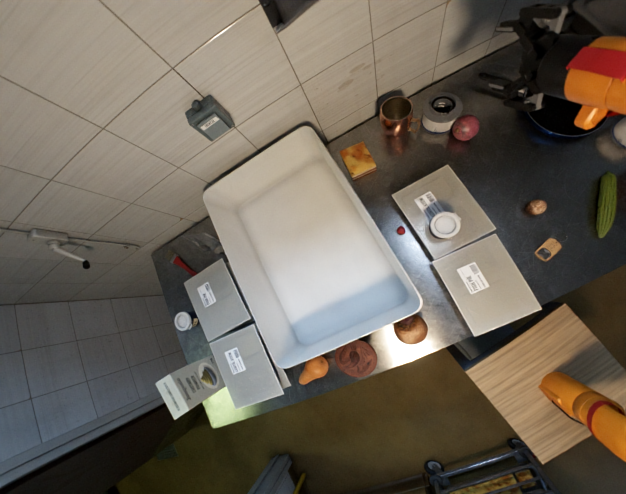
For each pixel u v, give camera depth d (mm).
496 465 1349
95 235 712
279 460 1670
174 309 884
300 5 246
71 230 641
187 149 585
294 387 723
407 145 714
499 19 570
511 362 687
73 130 408
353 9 427
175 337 1446
